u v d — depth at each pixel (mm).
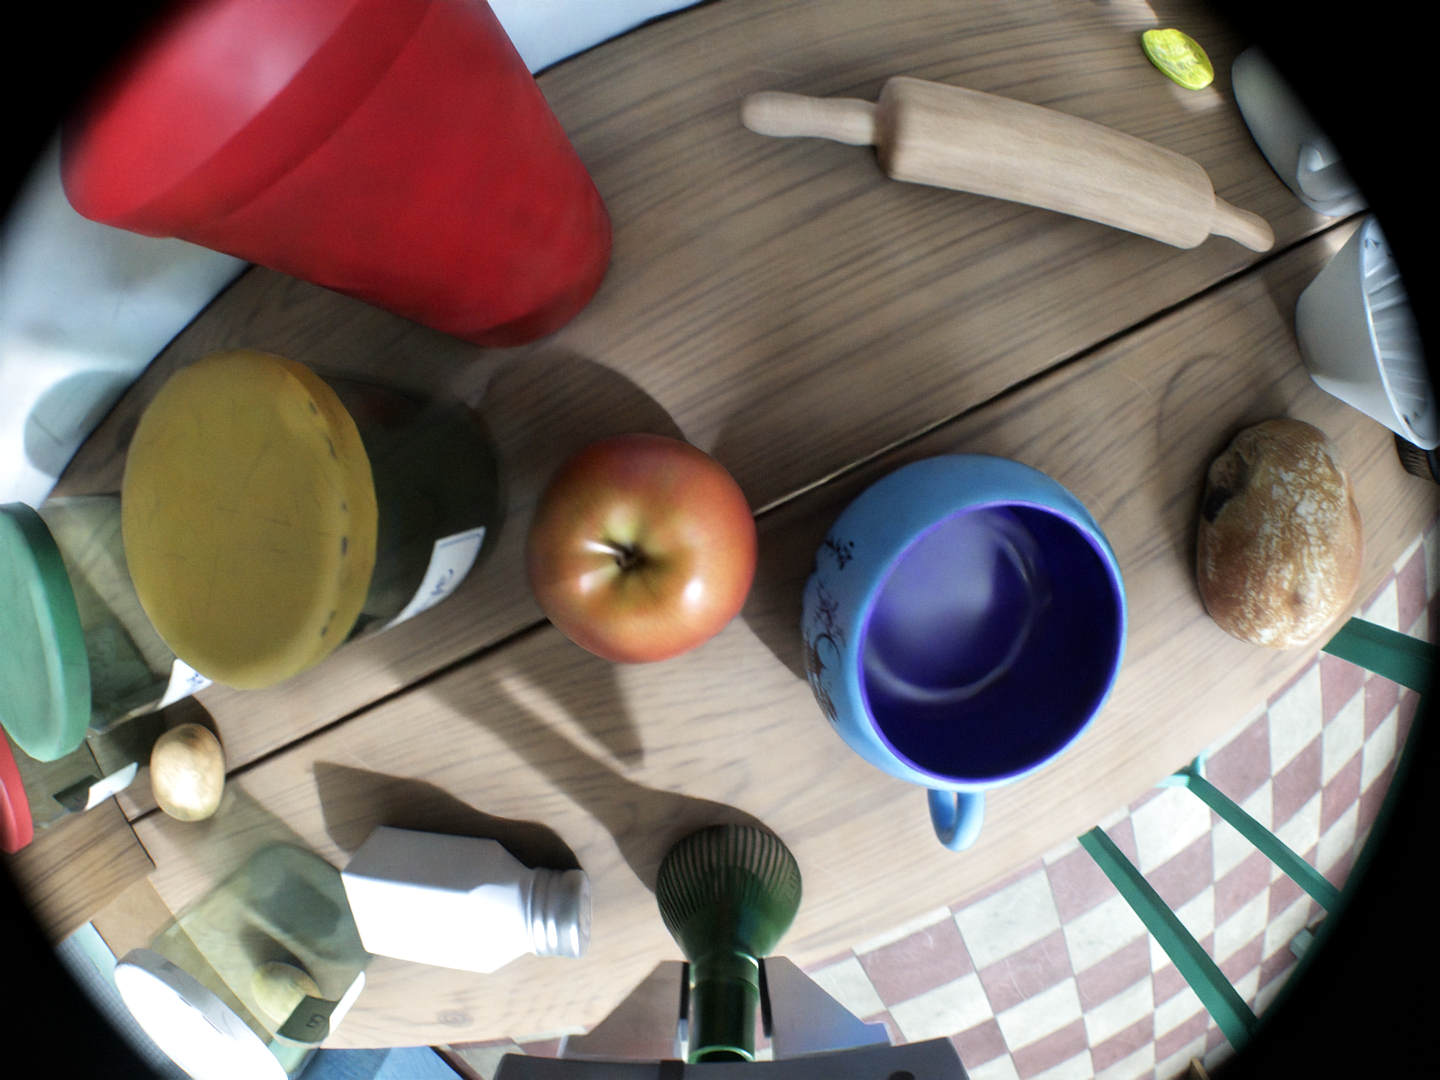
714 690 255
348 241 111
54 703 134
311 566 136
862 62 222
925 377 237
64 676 136
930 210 229
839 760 256
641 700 258
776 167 231
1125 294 226
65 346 193
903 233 231
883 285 234
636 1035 144
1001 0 211
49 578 135
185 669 205
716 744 258
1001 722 231
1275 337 219
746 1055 155
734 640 253
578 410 247
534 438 250
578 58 230
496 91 109
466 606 259
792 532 247
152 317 231
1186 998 1113
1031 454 237
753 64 226
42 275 146
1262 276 216
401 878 229
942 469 194
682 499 186
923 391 238
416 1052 1121
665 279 240
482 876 238
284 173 77
